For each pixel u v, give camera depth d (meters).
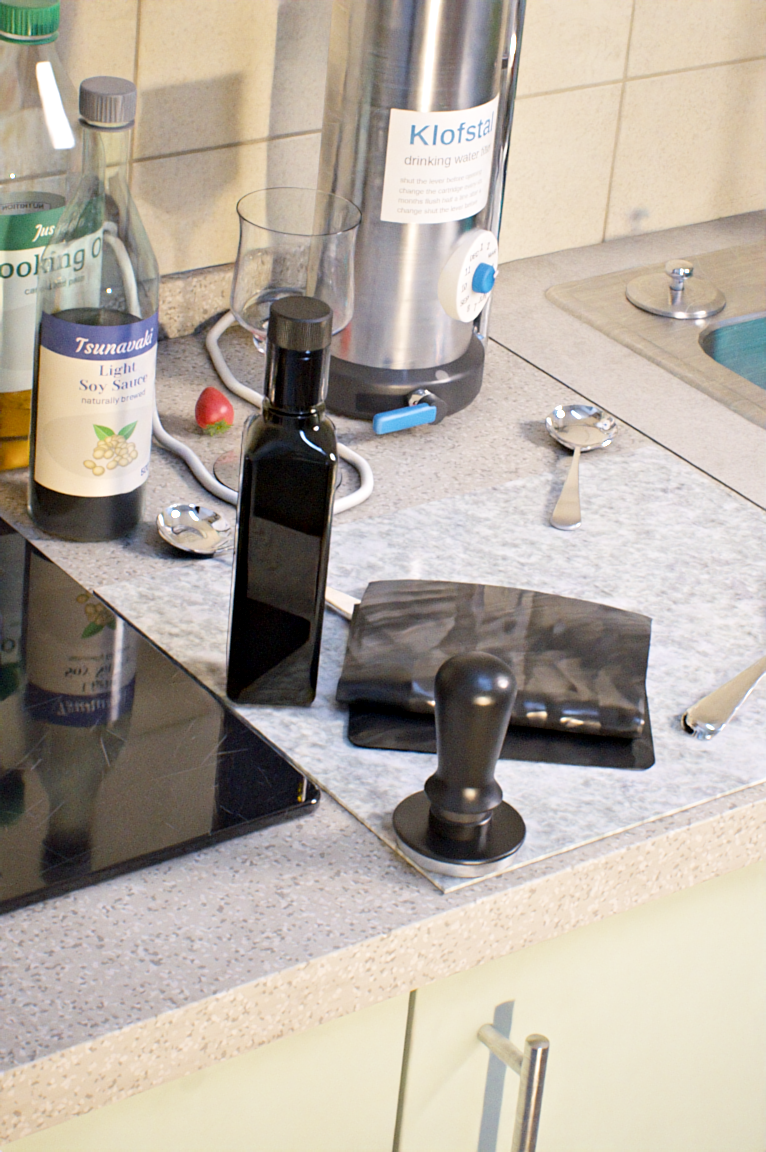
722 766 1.521
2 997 1.302
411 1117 1.465
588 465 1.814
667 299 2.038
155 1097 1.349
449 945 1.399
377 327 1.826
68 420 1.638
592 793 1.486
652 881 1.473
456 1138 1.493
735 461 1.845
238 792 1.447
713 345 2.031
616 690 1.550
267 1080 1.390
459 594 1.627
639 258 2.126
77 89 1.822
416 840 1.413
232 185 1.924
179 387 1.863
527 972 1.475
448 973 1.406
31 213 1.669
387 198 1.790
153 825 1.415
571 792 1.485
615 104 2.101
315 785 1.459
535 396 1.902
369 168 1.786
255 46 1.890
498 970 1.460
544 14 2.027
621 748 1.520
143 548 1.673
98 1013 1.298
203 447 1.792
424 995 1.434
